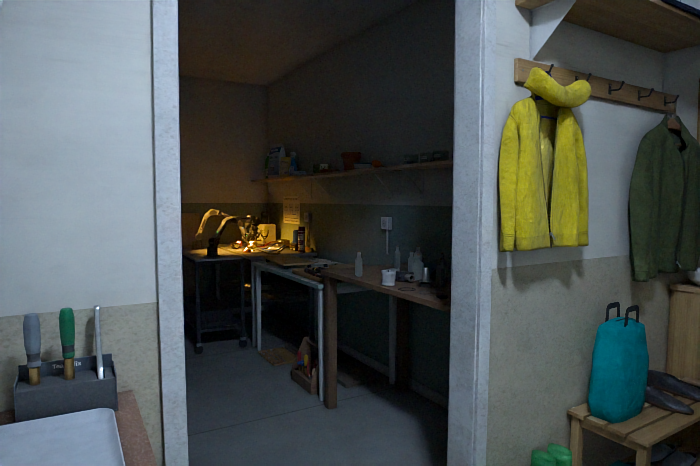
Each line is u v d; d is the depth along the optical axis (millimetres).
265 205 5497
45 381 951
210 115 5119
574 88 1712
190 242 5050
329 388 2934
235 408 2950
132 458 803
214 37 3773
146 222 1092
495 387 1713
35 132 971
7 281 963
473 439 1674
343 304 4053
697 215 2167
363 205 3722
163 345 1115
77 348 1036
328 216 4232
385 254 3485
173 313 1122
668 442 2228
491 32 1576
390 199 3406
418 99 3095
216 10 3225
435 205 2989
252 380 3413
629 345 1788
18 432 869
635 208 1983
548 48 1744
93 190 1033
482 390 1660
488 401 1700
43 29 966
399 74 3261
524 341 1776
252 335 4193
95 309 1016
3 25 930
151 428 1125
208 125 5116
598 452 2081
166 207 1099
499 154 1648
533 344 1804
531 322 1789
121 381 1085
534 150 1598
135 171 1074
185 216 5040
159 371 1127
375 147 3548
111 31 1030
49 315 1005
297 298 4372
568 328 1907
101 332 1058
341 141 3985
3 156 946
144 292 1099
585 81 1717
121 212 1064
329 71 4124
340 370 3532
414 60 3115
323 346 3045
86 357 1017
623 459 2089
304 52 4176
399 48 3250
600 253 1985
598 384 1819
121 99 1049
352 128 3824
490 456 1725
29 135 966
